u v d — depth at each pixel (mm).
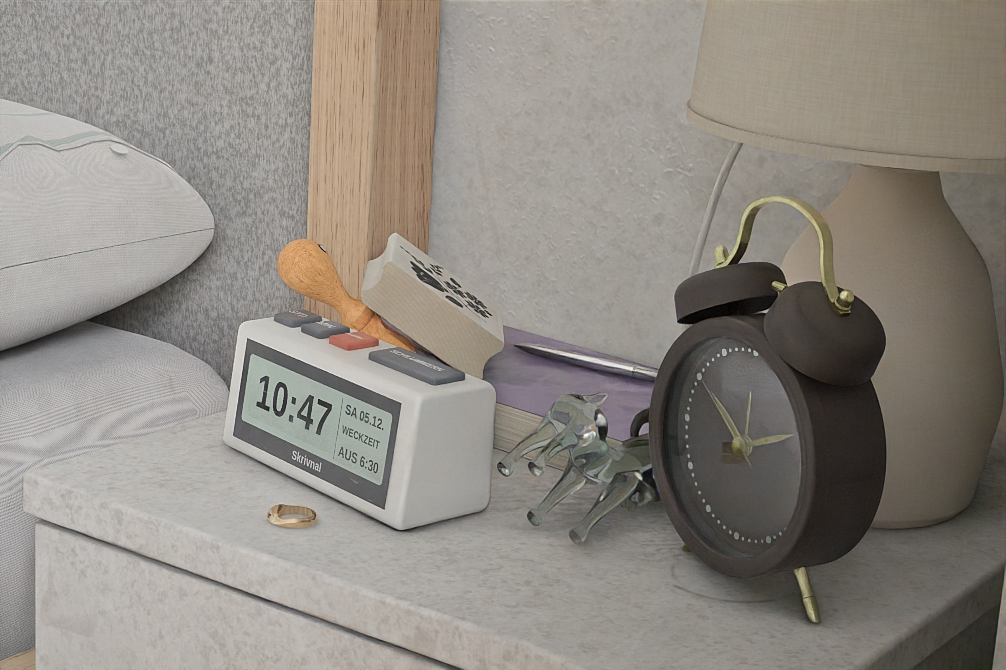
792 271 1013
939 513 1012
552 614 883
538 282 1307
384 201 1274
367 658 907
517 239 1310
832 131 918
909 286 980
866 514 879
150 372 1252
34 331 1218
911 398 980
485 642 864
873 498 876
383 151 1263
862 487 870
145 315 1398
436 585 907
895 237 988
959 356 988
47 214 1193
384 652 901
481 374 1117
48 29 1403
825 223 868
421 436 955
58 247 1204
